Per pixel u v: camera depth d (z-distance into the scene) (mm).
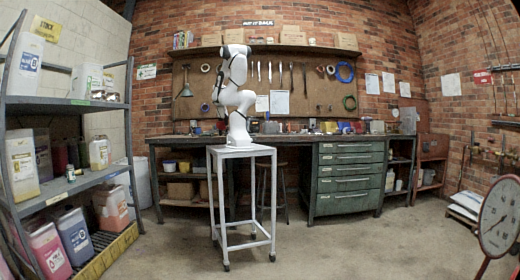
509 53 506
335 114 2563
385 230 1713
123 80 2530
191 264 1413
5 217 543
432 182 2272
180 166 2090
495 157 1071
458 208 1405
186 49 2317
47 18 876
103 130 2147
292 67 2495
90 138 1891
